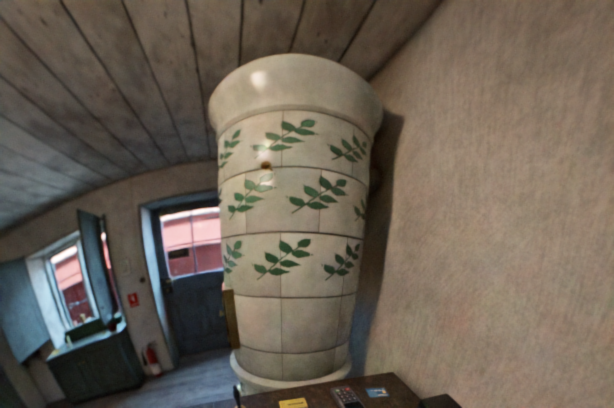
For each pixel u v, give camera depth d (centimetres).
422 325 72.8
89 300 175.6
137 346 218.9
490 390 51.0
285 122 27.8
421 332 74.2
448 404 57.6
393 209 63.2
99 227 106.2
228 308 80.5
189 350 283.9
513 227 26.2
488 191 26.2
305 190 45.7
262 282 67.9
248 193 47.3
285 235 56.0
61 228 87.7
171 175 109.7
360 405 72.3
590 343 18.5
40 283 114.0
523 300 33.3
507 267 33.9
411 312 76.3
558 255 18.8
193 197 144.6
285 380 95.4
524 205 19.9
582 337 20.2
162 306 216.9
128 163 69.1
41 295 120.9
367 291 100.1
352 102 22.6
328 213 52.4
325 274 67.1
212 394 219.9
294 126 28.9
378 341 102.7
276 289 68.8
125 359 195.2
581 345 20.9
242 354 95.8
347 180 45.8
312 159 38.2
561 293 22.1
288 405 73.0
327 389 82.3
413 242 62.3
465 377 59.5
